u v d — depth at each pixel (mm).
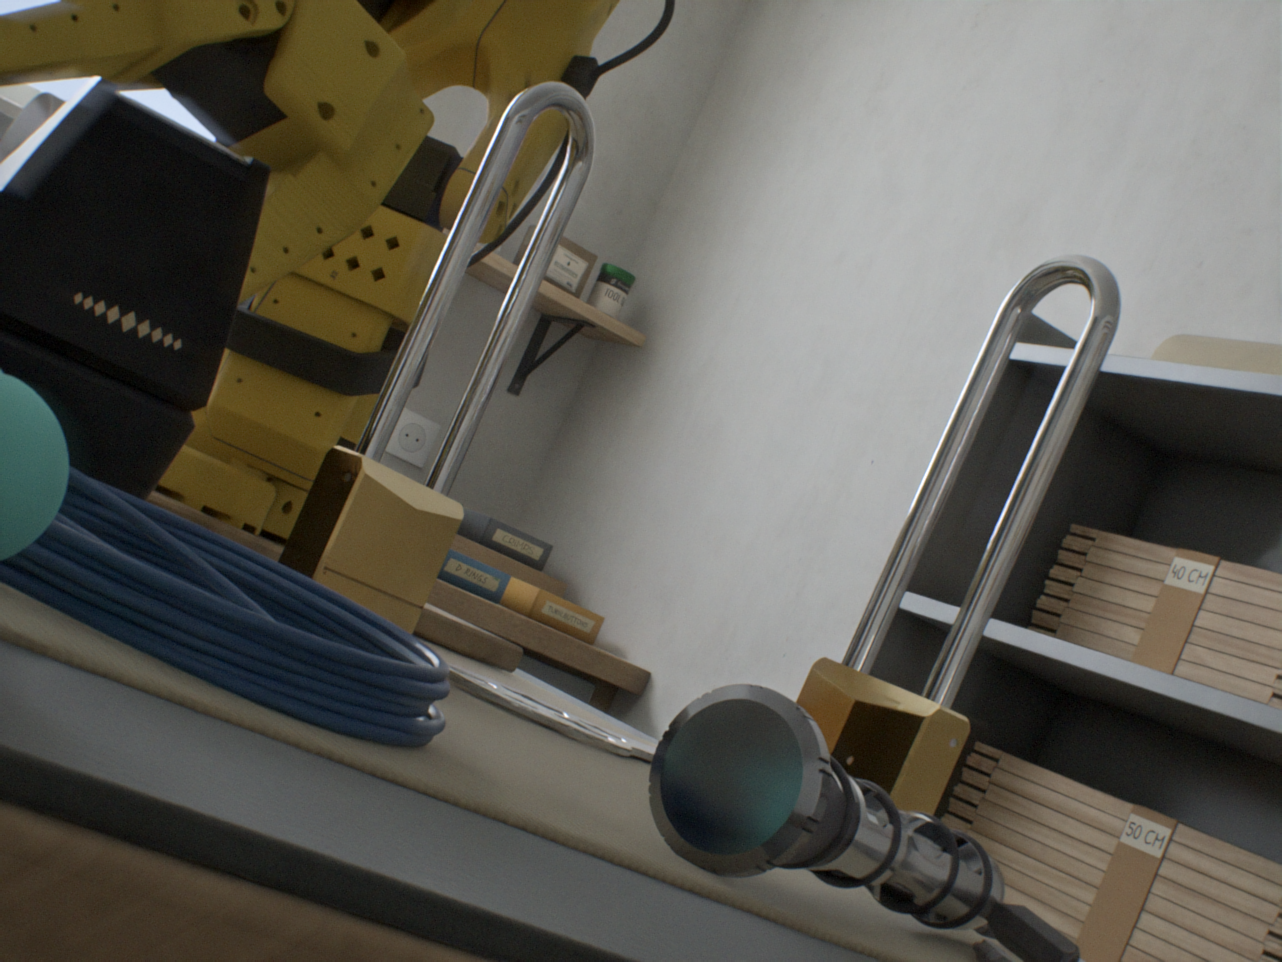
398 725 259
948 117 2993
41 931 152
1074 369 420
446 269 465
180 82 468
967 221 2851
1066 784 2086
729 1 3636
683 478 3191
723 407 3179
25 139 422
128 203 355
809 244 3165
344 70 460
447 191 590
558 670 3000
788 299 3151
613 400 3477
